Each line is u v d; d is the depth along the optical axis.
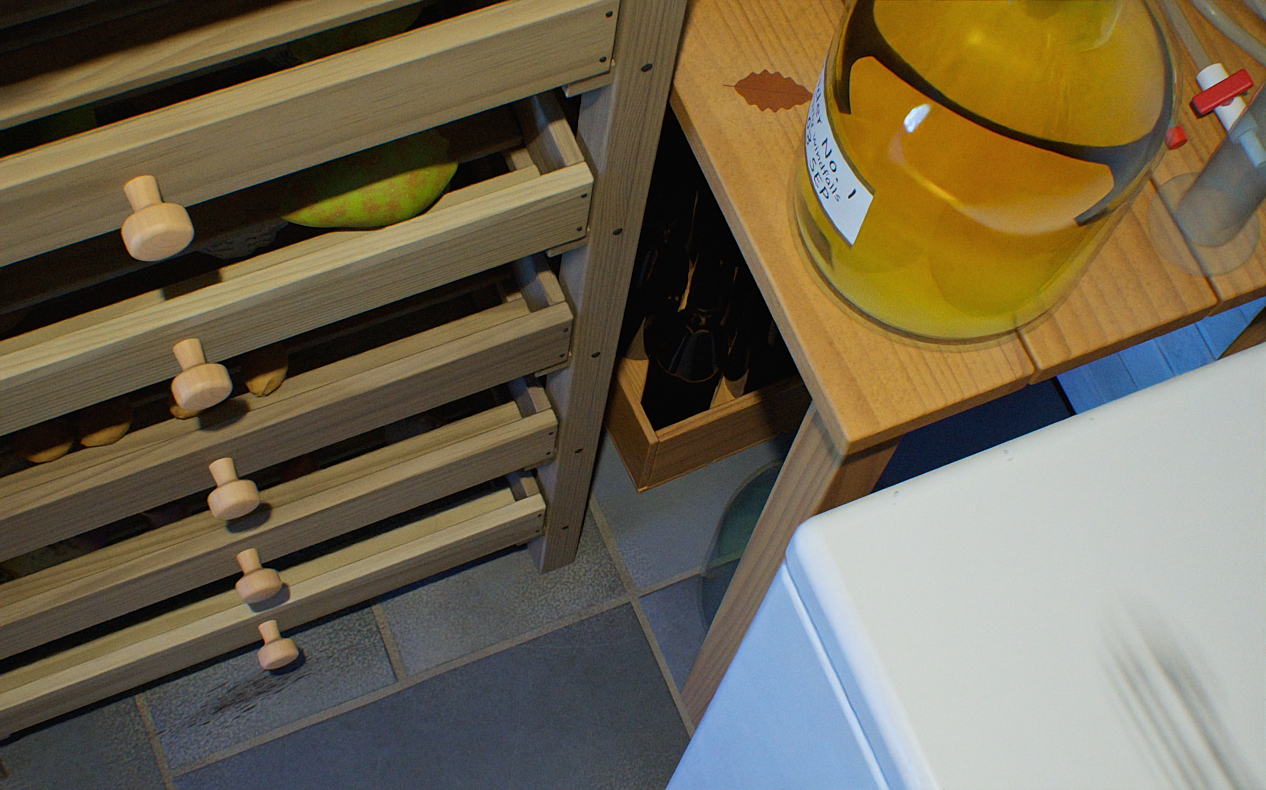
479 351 1.316
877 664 0.984
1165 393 1.054
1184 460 1.039
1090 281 1.132
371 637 1.836
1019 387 1.124
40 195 0.930
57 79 1.003
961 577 1.004
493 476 1.554
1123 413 1.047
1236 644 1.004
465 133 1.227
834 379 1.096
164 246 0.948
